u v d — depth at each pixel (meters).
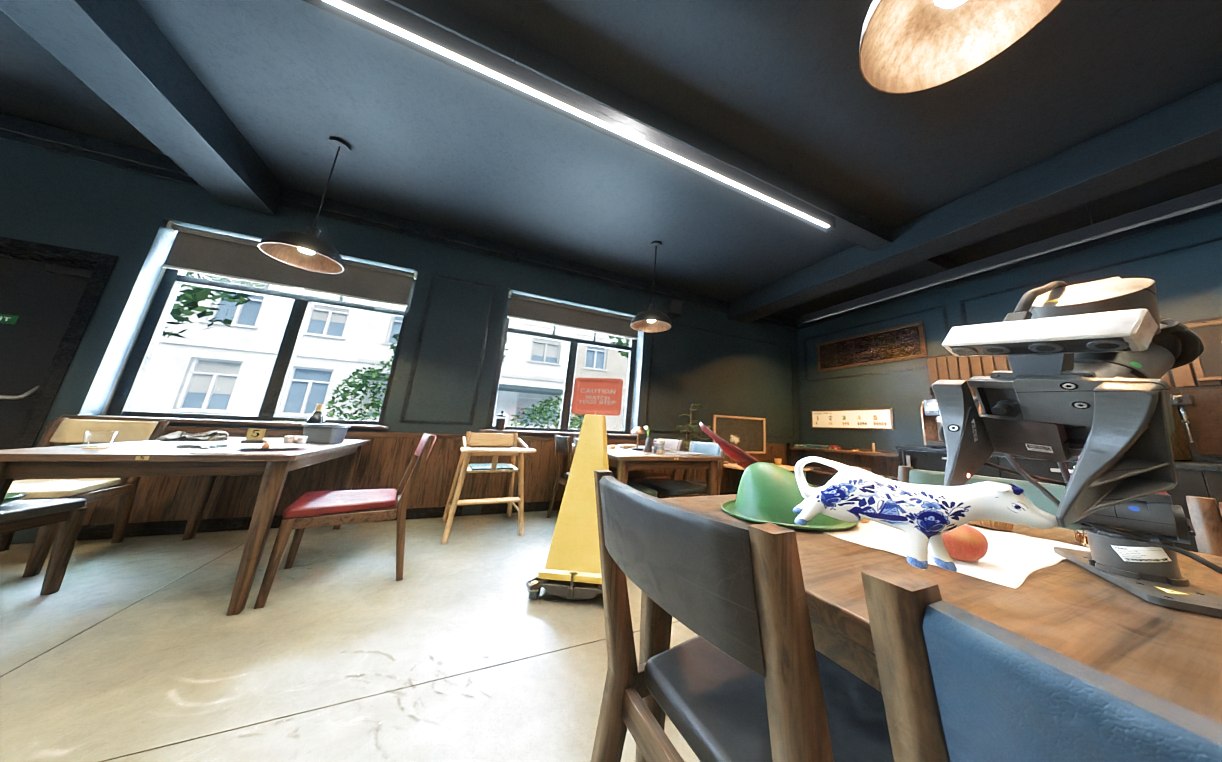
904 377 3.359
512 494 2.590
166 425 1.916
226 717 0.788
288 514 1.310
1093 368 0.250
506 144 1.927
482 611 1.275
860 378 3.741
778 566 0.262
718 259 3.104
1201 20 1.236
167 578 1.415
